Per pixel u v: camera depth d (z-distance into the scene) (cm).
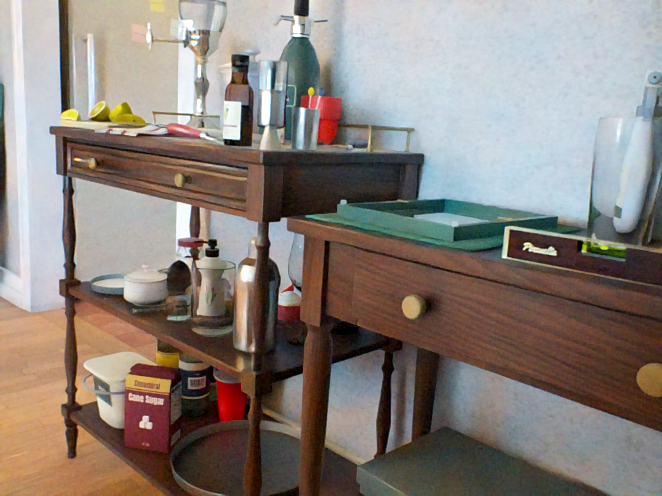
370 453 152.3
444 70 128.1
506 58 118.7
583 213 111.4
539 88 114.8
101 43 290.4
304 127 109.5
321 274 101.6
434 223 88.9
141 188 132.5
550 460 120.2
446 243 85.3
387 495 108.5
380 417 141.2
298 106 140.9
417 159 130.2
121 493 157.8
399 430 145.3
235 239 181.2
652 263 69.4
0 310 289.2
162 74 313.9
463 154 126.9
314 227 98.7
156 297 148.0
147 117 312.2
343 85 147.3
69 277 162.5
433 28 129.0
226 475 142.5
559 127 112.9
